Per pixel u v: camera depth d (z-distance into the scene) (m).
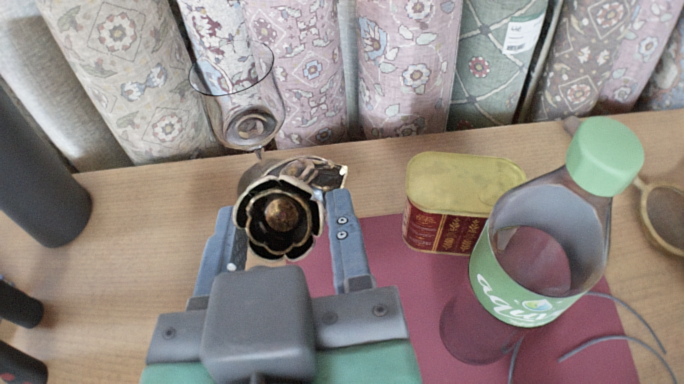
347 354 0.098
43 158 0.365
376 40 0.427
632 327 0.290
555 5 0.615
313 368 0.092
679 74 0.460
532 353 0.295
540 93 0.526
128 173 0.480
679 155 0.397
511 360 0.293
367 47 0.446
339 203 0.169
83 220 0.426
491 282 0.192
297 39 0.398
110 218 0.438
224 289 0.102
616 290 0.316
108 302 0.371
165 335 0.112
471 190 0.314
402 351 0.096
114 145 0.591
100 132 0.559
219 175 0.461
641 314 0.295
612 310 0.302
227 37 0.473
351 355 0.097
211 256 0.152
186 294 0.371
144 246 0.410
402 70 0.437
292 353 0.084
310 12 0.382
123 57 0.402
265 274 0.105
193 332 0.112
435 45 0.411
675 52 0.453
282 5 0.369
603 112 0.547
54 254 0.413
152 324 0.353
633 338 0.280
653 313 0.293
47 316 0.364
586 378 0.271
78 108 0.512
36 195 0.359
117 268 0.395
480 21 0.449
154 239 0.415
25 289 0.386
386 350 0.097
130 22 0.385
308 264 0.376
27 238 0.431
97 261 0.403
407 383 0.088
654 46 0.435
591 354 0.283
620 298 0.310
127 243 0.414
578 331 0.298
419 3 0.371
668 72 0.477
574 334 0.297
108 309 0.366
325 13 0.396
